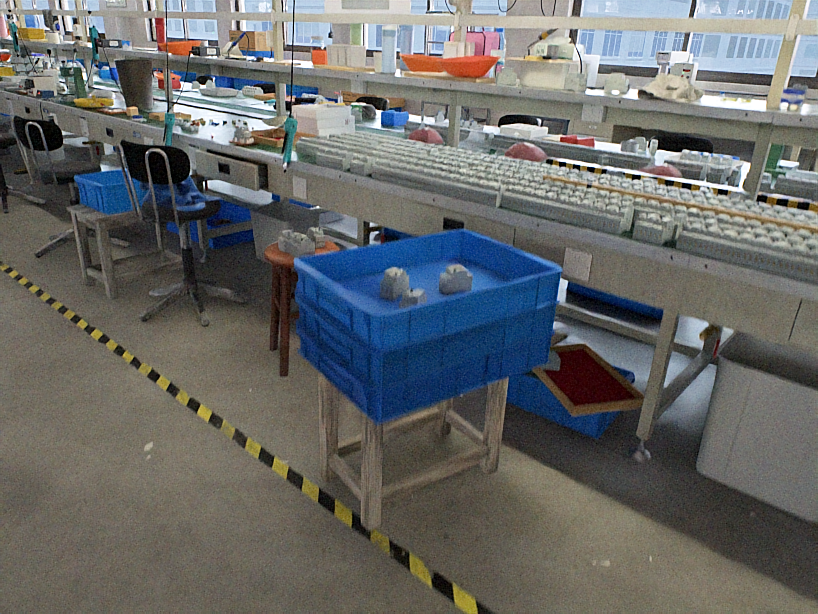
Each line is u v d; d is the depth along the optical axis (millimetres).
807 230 1671
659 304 1747
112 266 3015
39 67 7329
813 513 1781
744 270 1555
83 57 5227
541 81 2493
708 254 1635
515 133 3465
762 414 1789
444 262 1887
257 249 3649
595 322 2684
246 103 4607
